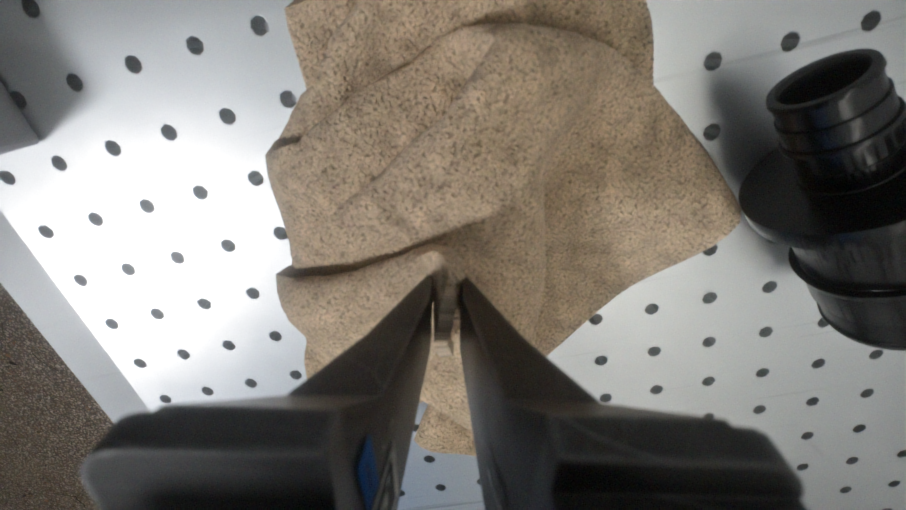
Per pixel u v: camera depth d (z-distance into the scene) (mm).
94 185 177
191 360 217
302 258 156
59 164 177
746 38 147
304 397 67
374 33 127
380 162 136
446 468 247
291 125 150
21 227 187
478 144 113
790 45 150
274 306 201
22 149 171
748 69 151
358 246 141
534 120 116
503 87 109
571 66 116
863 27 149
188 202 179
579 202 157
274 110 162
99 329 210
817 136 121
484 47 119
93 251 191
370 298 135
